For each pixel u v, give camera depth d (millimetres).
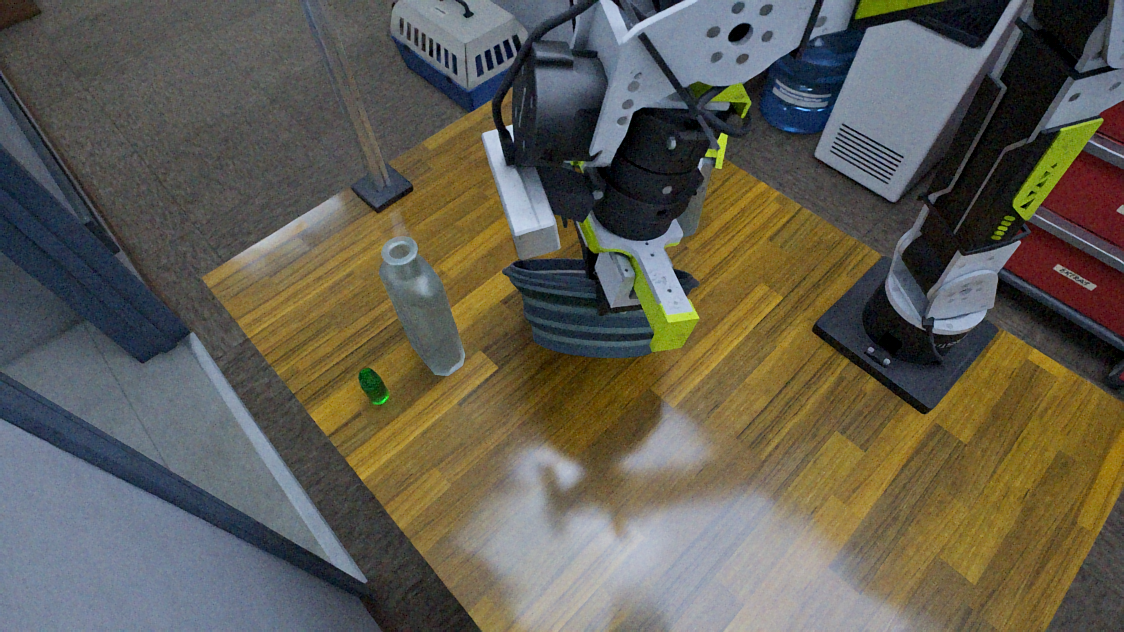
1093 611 1301
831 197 1970
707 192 807
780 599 537
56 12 2685
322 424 639
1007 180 427
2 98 1764
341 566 1387
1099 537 1382
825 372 658
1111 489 582
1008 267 1592
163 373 1676
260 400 1623
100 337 1745
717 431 624
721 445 616
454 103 2274
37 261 1337
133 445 1562
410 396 655
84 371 1685
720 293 718
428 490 598
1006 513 573
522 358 677
